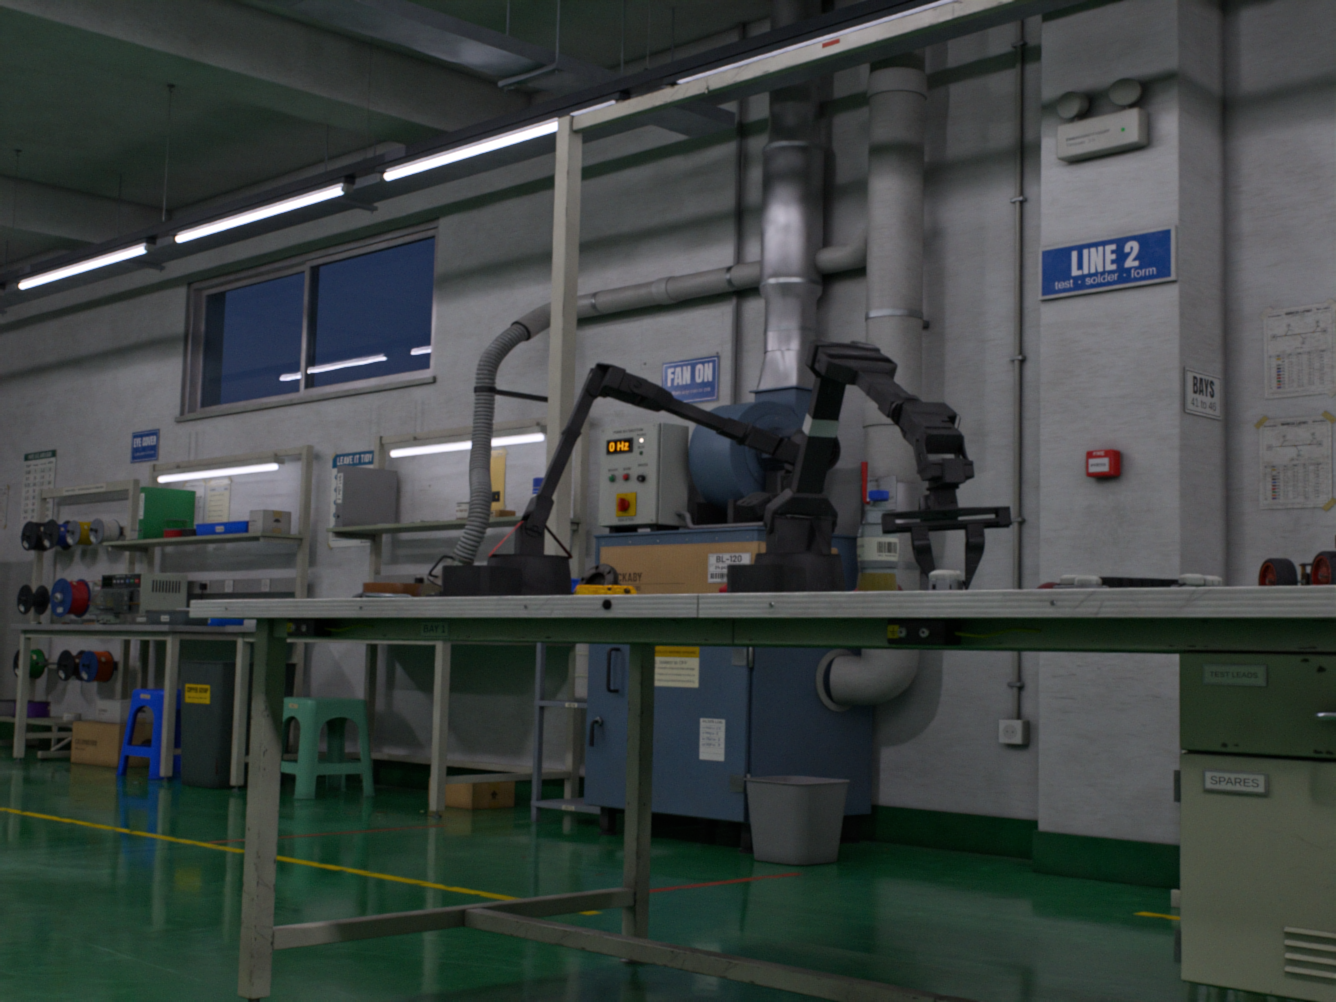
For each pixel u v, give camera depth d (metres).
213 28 6.337
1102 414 5.005
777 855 5.106
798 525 2.477
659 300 6.571
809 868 5.014
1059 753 5.006
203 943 3.578
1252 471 4.952
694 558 3.242
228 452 8.890
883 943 3.737
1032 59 5.610
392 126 7.034
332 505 8.183
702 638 2.198
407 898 4.269
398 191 7.379
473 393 7.508
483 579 2.485
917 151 5.685
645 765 3.489
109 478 9.765
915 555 2.075
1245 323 5.008
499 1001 3.049
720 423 2.739
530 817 6.365
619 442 5.890
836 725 5.633
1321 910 1.603
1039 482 5.450
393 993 3.101
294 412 8.489
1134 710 4.850
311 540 8.286
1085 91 5.141
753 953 3.583
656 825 6.161
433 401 7.704
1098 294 5.049
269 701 2.886
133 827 5.768
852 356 2.325
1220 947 1.669
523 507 7.205
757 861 5.158
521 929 3.034
